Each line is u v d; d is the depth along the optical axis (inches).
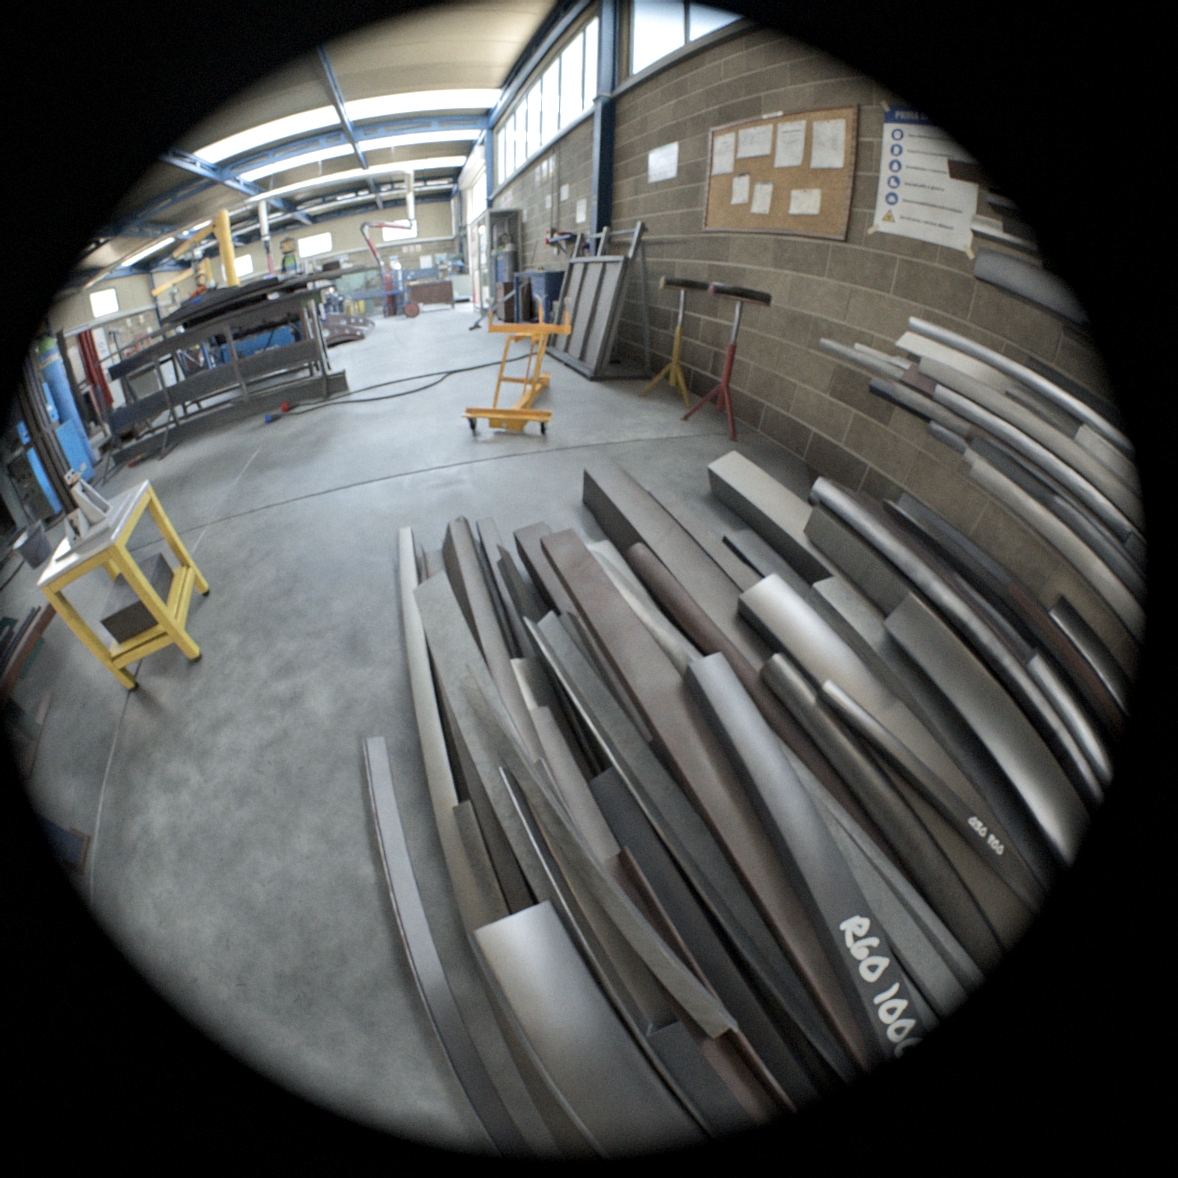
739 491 53.45
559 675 27.08
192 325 83.43
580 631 30.96
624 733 24.31
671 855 18.52
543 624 32.42
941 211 27.54
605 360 109.40
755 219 63.03
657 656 23.44
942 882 12.47
